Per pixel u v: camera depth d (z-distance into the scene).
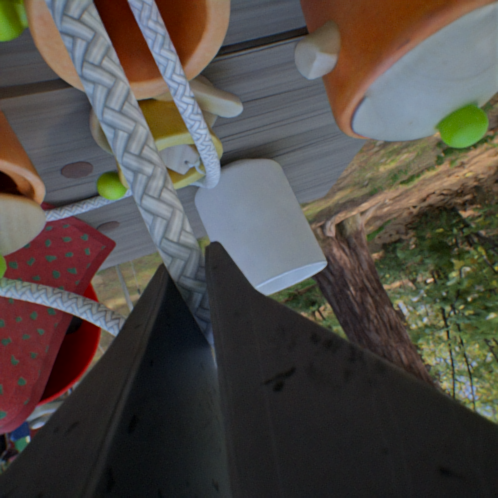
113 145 0.071
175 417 0.057
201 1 0.128
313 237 0.302
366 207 4.278
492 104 2.799
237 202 0.290
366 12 0.145
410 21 0.135
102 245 0.324
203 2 0.127
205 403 0.069
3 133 0.158
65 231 0.305
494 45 0.139
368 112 0.158
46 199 0.266
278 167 0.314
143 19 0.128
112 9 0.144
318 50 0.151
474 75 0.143
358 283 4.258
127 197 0.303
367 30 0.144
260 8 0.190
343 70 0.154
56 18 0.071
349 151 0.393
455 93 0.147
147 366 0.054
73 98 0.196
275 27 0.204
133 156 0.070
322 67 0.158
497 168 4.940
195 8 0.133
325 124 0.320
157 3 0.143
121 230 0.355
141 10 0.127
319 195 0.486
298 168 0.381
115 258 0.415
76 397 0.051
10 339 0.256
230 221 0.290
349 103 0.157
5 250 0.177
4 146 0.153
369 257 4.400
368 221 5.039
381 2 0.142
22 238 0.177
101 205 0.284
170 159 0.216
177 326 0.070
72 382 0.276
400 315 32.406
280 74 0.239
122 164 0.071
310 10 0.172
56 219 0.289
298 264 0.278
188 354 0.070
